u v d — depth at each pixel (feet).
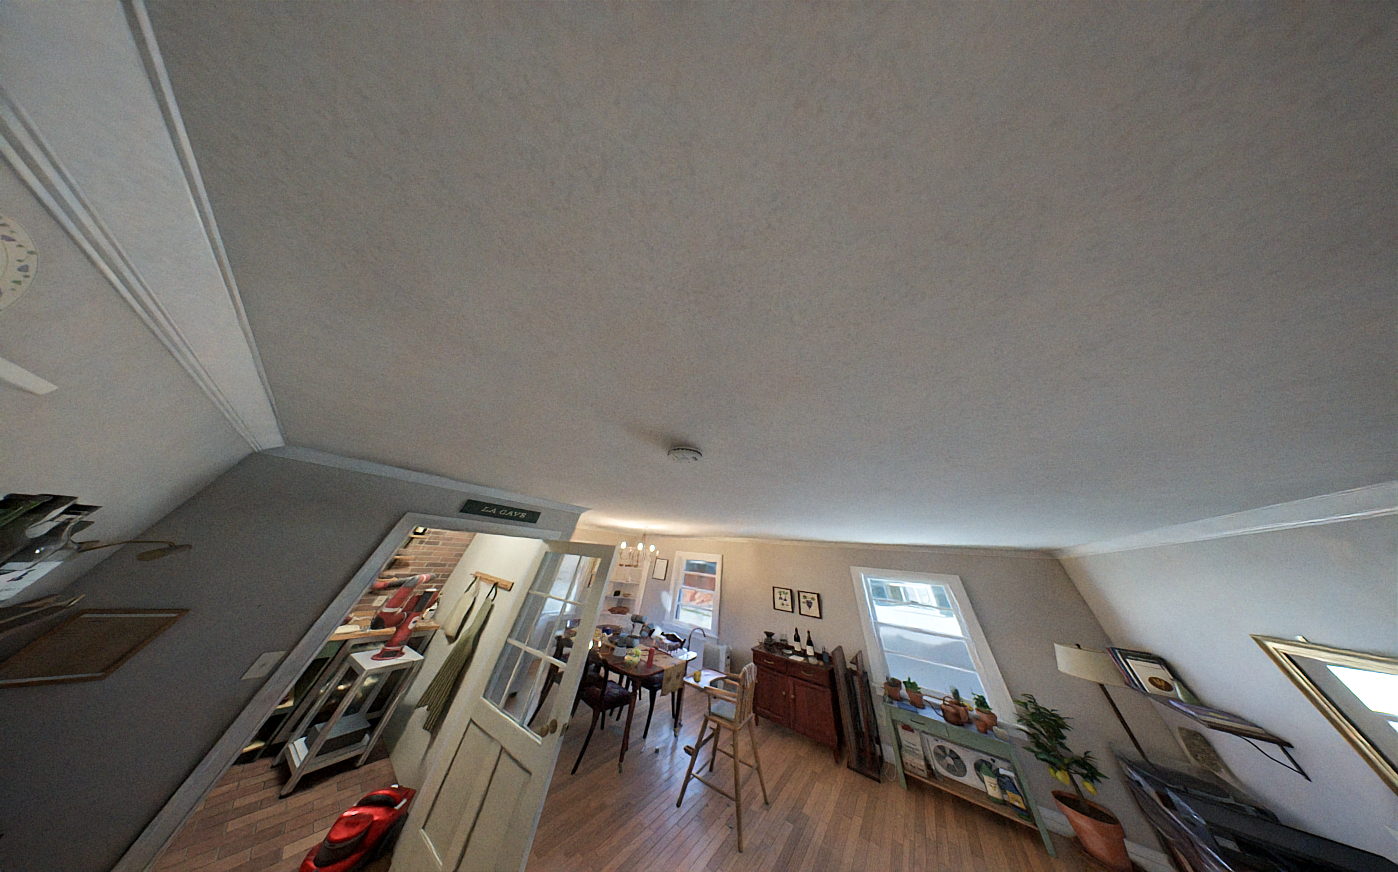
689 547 16.327
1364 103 0.629
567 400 2.273
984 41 0.600
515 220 1.023
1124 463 2.422
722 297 1.245
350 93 0.758
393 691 7.694
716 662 11.461
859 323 1.309
